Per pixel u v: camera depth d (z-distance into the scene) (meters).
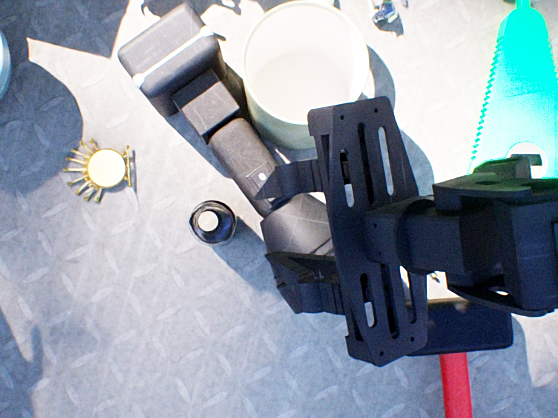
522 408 0.608
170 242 0.612
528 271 0.268
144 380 0.604
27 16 0.622
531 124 0.607
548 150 0.606
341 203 0.352
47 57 0.620
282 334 0.608
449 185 0.315
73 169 0.611
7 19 0.622
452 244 0.308
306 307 0.397
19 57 0.620
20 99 0.617
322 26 0.543
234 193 0.615
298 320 0.609
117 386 0.603
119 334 0.606
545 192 0.270
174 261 0.611
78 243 0.610
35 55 0.620
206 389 0.604
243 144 0.549
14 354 0.603
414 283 0.384
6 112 0.617
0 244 0.609
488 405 0.608
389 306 0.393
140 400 0.603
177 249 0.611
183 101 0.549
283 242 0.539
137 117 0.618
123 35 0.623
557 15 0.630
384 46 0.626
